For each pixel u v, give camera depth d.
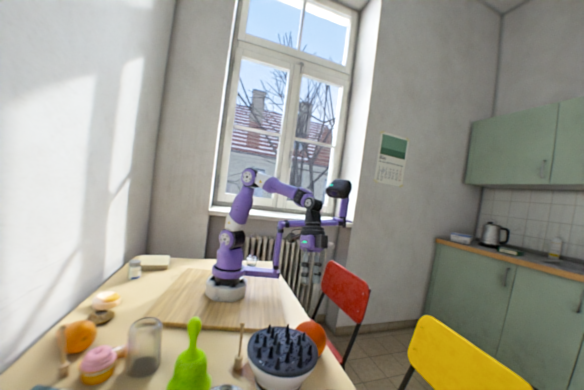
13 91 0.386
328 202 2.037
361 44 1.932
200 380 0.406
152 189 1.353
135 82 0.924
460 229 2.171
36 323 0.501
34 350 0.430
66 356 0.435
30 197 0.460
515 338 1.378
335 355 0.971
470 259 1.746
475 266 1.701
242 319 0.654
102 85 0.685
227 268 0.757
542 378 1.202
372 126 1.769
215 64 1.397
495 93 2.177
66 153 0.562
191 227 1.437
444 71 1.950
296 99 1.871
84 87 0.598
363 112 1.804
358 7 1.955
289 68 1.833
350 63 1.992
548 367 1.187
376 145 1.794
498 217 2.043
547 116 1.522
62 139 0.540
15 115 0.399
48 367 0.399
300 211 1.990
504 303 1.476
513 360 1.365
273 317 0.687
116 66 0.752
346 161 1.981
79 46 0.549
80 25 0.538
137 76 0.935
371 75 1.745
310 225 0.607
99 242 0.785
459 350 0.592
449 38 1.942
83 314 0.579
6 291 0.413
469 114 2.085
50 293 0.547
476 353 0.548
